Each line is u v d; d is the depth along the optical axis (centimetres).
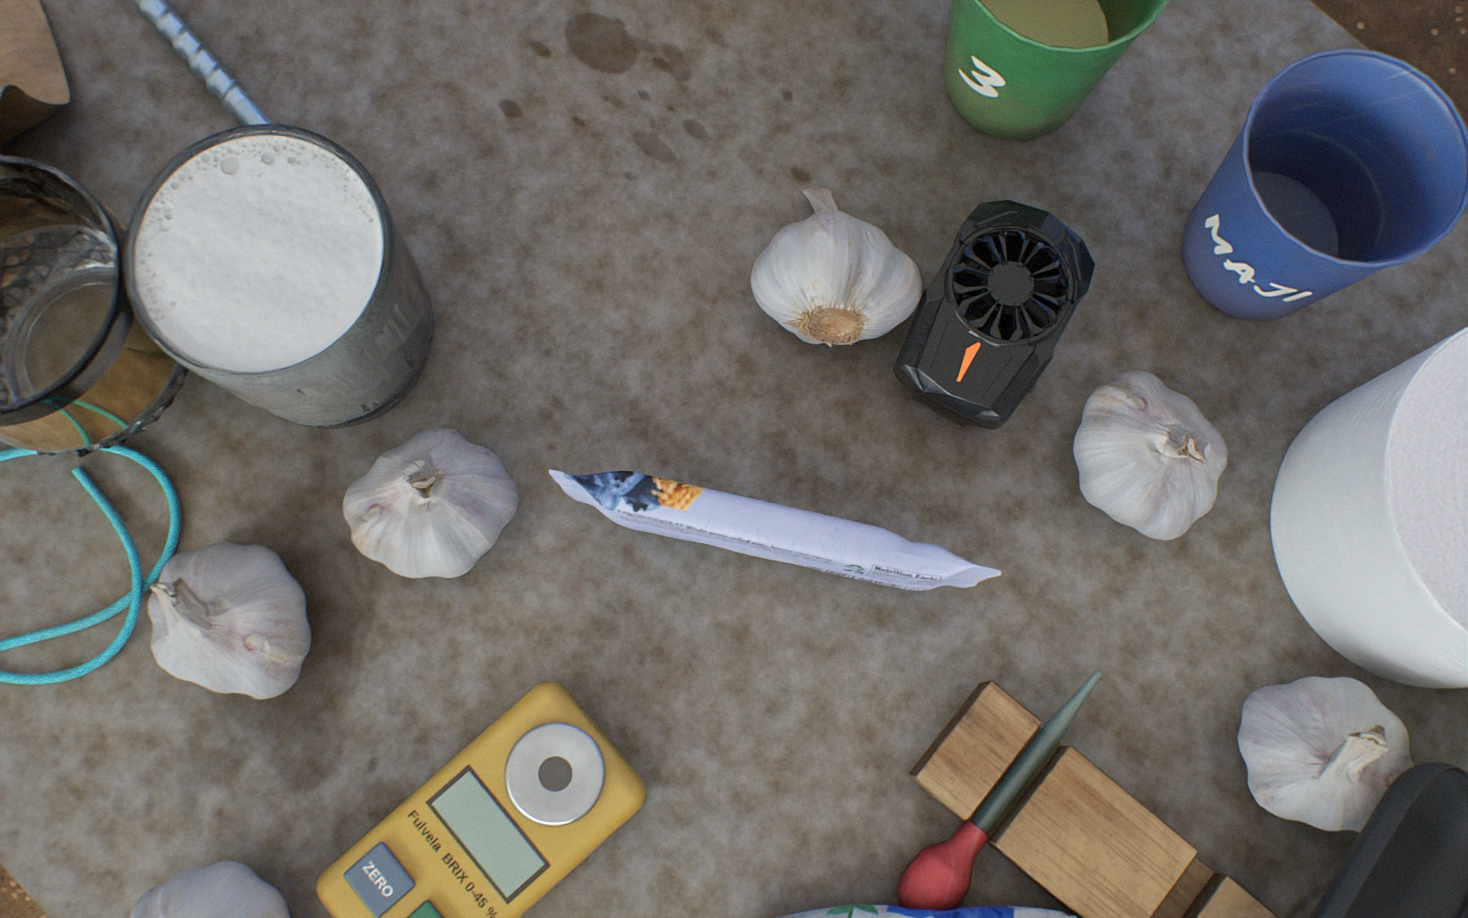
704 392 56.0
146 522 54.8
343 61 58.7
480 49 58.8
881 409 55.9
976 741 51.3
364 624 54.1
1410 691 53.9
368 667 53.8
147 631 54.0
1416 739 53.6
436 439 51.6
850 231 51.8
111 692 53.6
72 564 54.5
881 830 52.8
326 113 58.2
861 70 58.8
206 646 49.4
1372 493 46.5
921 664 54.0
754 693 53.7
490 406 55.8
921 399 54.0
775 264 52.2
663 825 52.8
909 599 54.5
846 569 50.9
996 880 52.5
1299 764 49.3
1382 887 49.9
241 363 45.5
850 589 54.5
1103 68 51.4
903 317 53.2
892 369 56.3
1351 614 50.6
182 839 52.5
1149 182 57.9
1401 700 53.9
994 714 51.5
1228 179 50.0
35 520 54.8
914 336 53.2
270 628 50.1
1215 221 51.9
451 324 56.5
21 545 54.6
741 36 59.0
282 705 53.5
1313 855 52.7
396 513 50.5
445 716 53.5
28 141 57.9
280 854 52.5
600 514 55.0
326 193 46.7
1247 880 52.5
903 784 53.1
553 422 55.7
